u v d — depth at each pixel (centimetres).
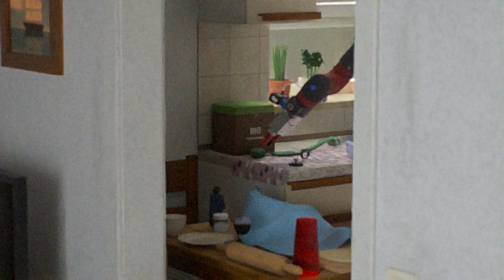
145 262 350.8
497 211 236.9
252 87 542.5
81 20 355.6
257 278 401.4
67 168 368.7
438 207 249.2
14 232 340.8
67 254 372.8
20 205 339.4
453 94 243.6
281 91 506.6
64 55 364.9
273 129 502.9
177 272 495.3
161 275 354.2
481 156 239.1
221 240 442.9
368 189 263.0
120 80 341.0
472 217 242.1
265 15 497.9
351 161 503.4
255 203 452.5
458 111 242.9
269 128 523.0
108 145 346.1
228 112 516.5
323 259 412.3
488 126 237.1
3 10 388.9
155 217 351.1
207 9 517.8
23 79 386.7
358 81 262.9
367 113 261.4
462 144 242.7
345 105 571.7
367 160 262.5
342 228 431.7
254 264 405.6
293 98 495.8
